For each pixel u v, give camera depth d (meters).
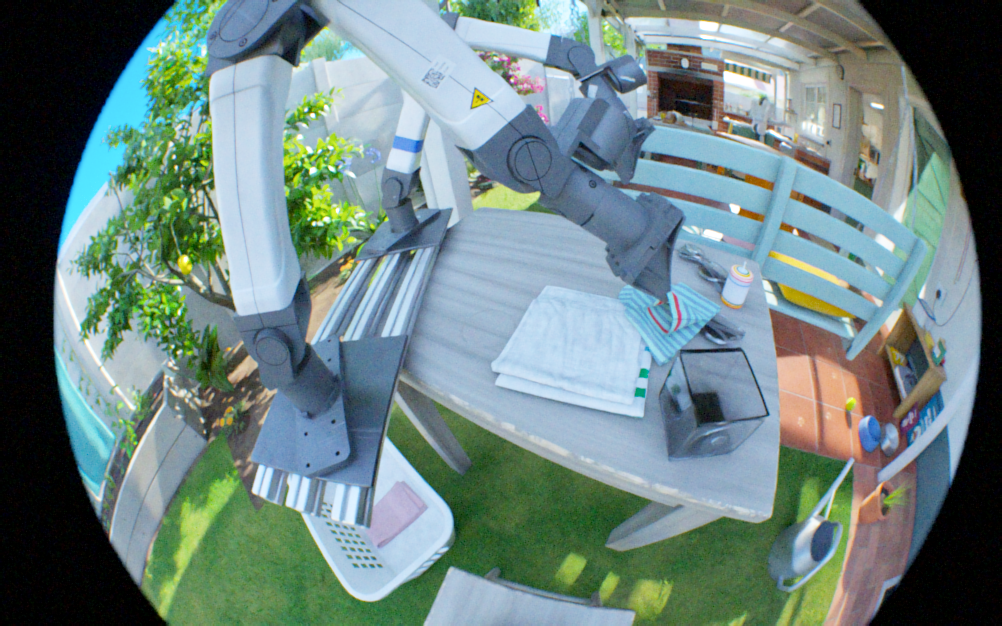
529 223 0.641
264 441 0.242
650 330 0.340
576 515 0.792
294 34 0.091
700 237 0.746
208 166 0.541
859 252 0.393
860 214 0.333
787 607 0.275
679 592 0.516
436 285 0.497
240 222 0.138
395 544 0.736
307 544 0.687
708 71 3.052
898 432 0.434
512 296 0.449
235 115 0.092
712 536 0.626
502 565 0.689
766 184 1.619
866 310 0.455
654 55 3.379
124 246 0.507
